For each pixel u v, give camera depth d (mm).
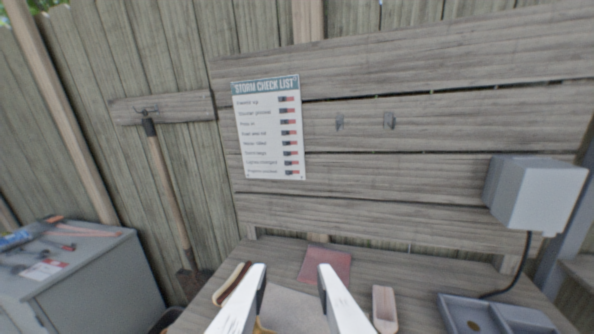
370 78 489
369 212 607
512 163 404
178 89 786
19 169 1321
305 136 583
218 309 539
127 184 1064
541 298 503
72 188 1220
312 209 660
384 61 469
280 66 537
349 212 626
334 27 574
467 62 429
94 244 974
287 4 586
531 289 527
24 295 717
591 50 375
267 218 725
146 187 1030
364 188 586
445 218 551
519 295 515
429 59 445
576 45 378
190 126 826
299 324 485
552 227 390
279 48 523
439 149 499
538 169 365
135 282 1093
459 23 412
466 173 500
